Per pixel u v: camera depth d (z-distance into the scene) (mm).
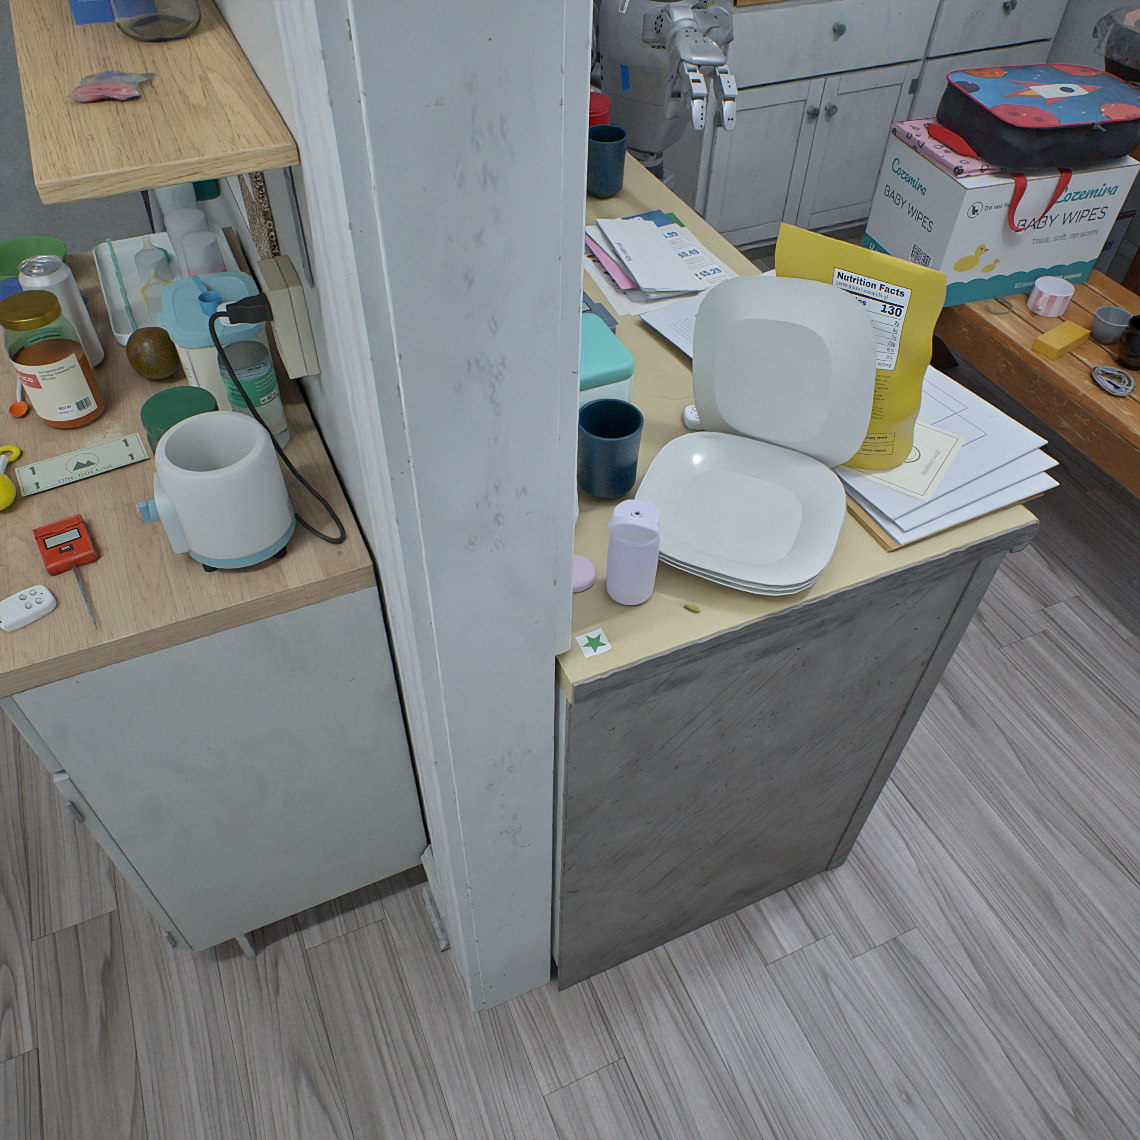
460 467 730
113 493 1192
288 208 940
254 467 1020
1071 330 2165
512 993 1608
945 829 1861
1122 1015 1627
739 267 1535
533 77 546
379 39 498
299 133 613
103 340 1421
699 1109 1516
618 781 1169
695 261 1543
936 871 1801
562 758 1094
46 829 1825
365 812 1489
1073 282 2359
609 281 1495
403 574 796
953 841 1844
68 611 1059
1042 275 2307
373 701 1301
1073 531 2446
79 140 759
